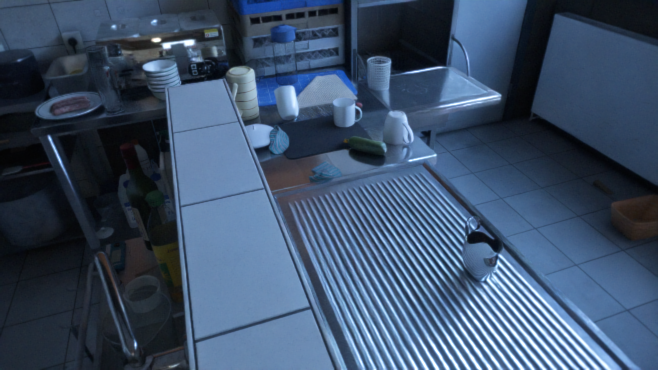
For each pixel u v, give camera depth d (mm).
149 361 513
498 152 3140
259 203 664
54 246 2490
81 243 2502
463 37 2995
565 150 3130
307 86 1973
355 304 979
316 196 1314
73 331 1008
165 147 2735
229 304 508
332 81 2043
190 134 852
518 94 3450
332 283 1029
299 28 2074
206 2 2369
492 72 3234
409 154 1505
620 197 2668
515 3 2983
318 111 1806
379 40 2758
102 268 596
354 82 2043
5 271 2341
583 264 2232
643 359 1795
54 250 2462
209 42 2013
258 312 497
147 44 1933
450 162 3056
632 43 2445
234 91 1667
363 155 1511
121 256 1132
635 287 2100
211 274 548
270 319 491
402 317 945
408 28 2692
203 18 2135
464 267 1058
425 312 954
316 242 1149
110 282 575
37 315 2092
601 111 2727
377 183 1354
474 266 986
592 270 2197
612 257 2265
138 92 2039
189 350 460
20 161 2236
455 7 2219
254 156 777
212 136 843
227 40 2510
